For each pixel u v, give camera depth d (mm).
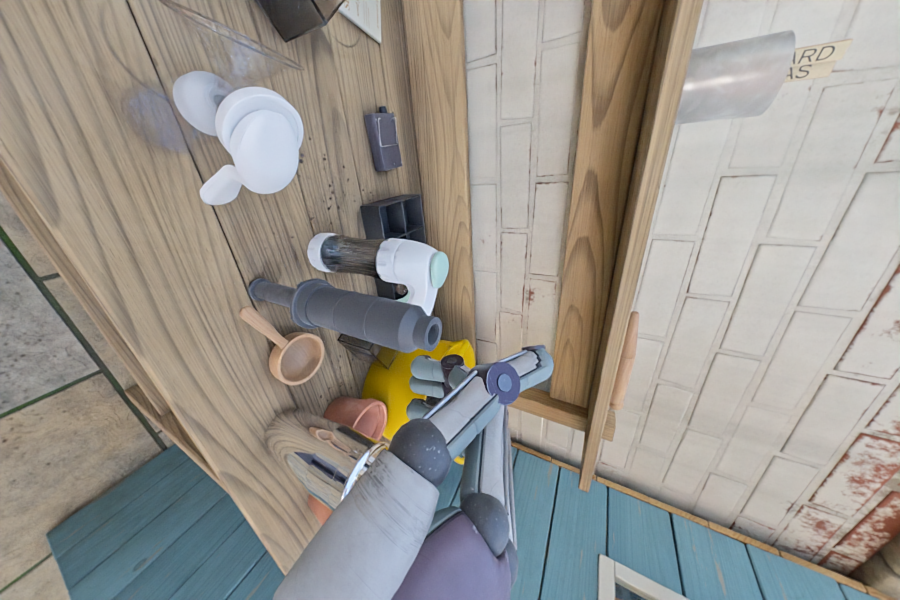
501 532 85
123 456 909
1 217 668
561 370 678
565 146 542
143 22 249
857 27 346
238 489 379
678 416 648
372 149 500
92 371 827
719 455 641
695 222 495
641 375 650
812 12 356
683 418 647
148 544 733
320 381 476
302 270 418
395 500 79
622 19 395
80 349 801
